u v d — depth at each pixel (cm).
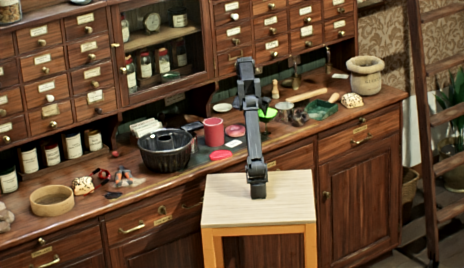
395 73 513.0
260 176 356.2
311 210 344.8
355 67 432.1
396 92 438.7
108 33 377.6
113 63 382.3
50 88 368.8
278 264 422.7
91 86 379.2
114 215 364.5
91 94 379.8
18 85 360.6
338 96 430.6
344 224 440.7
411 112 529.7
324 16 439.9
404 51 512.8
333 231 437.6
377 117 434.0
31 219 352.6
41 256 350.4
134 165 389.3
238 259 408.8
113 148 403.5
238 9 410.6
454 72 542.2
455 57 444.0
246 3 412.2
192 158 391.3
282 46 430.0
